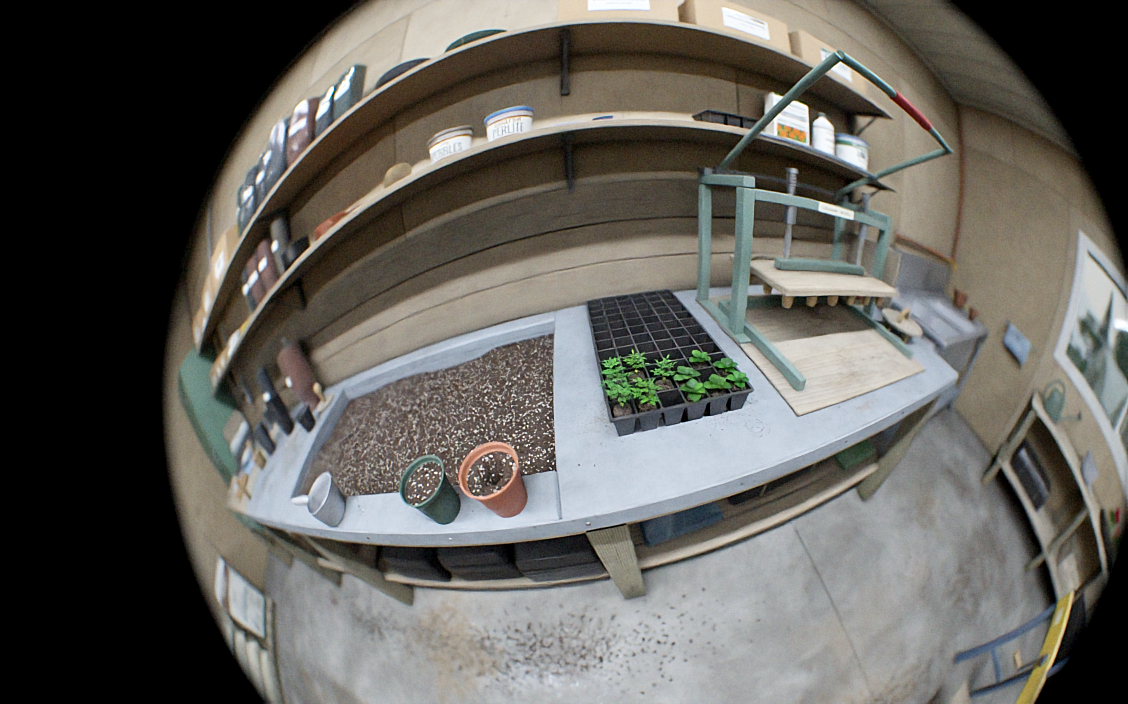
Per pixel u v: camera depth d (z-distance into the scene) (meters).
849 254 1.121
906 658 0.505
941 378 0.654
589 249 0.898
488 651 0.750
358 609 0.638
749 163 0.813
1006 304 0.846
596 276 0.966
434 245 0.698
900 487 1.250
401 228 0.614
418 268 0.719
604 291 1.009
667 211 0.875
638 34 0.326
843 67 0.332
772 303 0.944
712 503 1.078
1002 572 0.473
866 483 1.216
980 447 1.282
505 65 0.356
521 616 0.917
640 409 0.530
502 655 0.753
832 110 0.631
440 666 0.612
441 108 0.390
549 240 0.838
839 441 0.526
